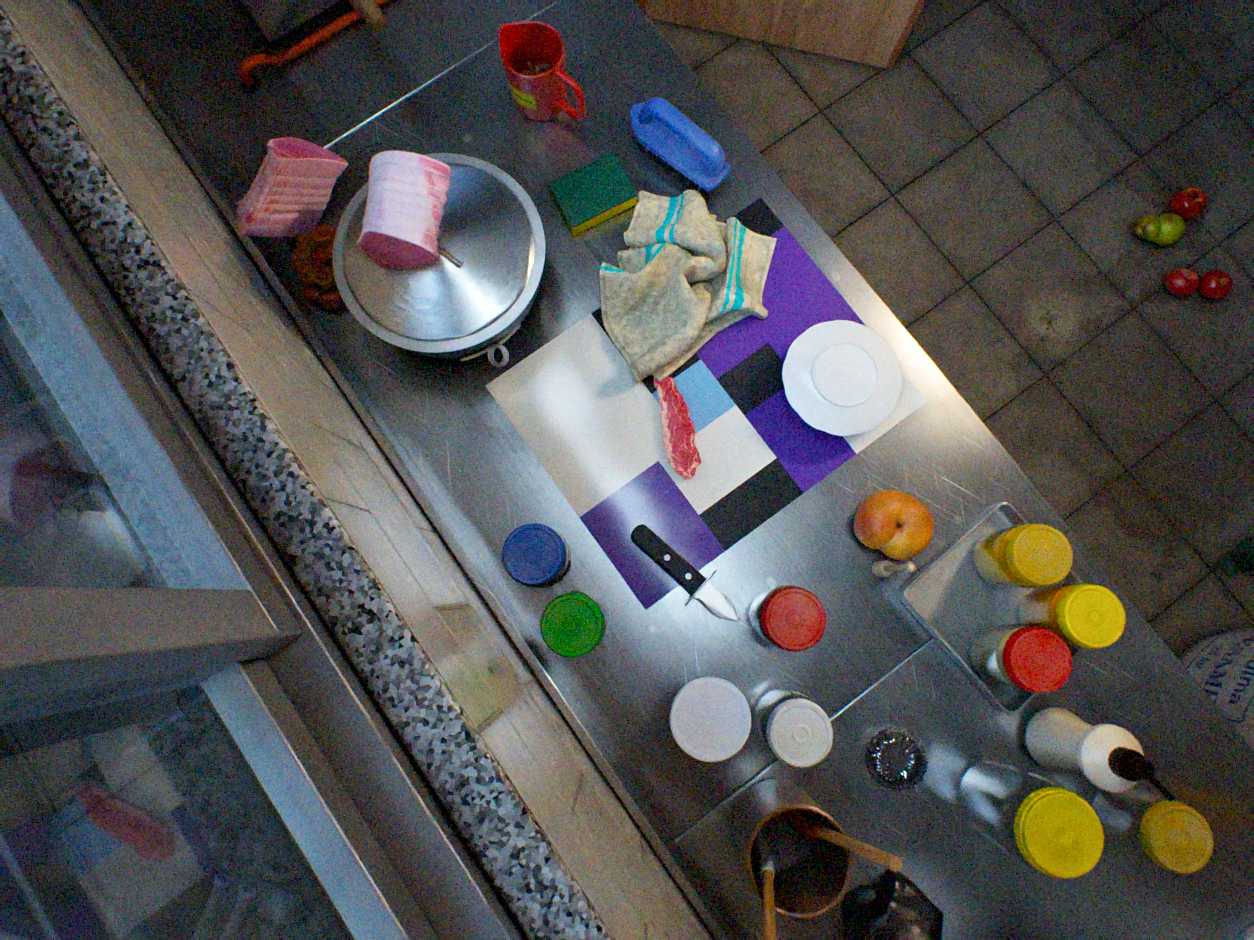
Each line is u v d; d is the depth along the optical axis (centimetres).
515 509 98.3
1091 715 93.7
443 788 51.6
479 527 97.9
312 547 54.4
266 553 52.8
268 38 106.1
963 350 193.7
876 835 91.3
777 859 85.8
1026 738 91.8
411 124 108.0
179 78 109.3
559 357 101.7
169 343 57.1
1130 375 192.5
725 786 92.3
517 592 96.4
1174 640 180.9
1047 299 196.1
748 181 106.4
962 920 89.6
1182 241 198.9
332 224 105.3
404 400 100.8
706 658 94.9
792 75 207.5
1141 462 188.5
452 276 89.1
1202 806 91.8
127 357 54.3
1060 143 203.9
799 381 95.6
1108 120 205.1
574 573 96.8
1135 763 76.4
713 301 101.2
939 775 92.5
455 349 89.7
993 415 190.7
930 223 199.8
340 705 50.8
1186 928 89.4
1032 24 210.3
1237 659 159.5
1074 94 206.5
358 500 64.7
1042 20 210.5
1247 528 185.6
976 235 199.2
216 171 106.7
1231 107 206.0
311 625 51.9
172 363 56.9
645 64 109.6
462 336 89.9
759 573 96.8
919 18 210.6
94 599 33.5
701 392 100.8
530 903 50.3
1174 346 193.8
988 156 203.2
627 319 102.0
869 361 95.3
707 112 108.2
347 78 109.3
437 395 100.9
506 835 51.0
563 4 111.4
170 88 109.0
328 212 105.6
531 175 106.5
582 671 94.7
